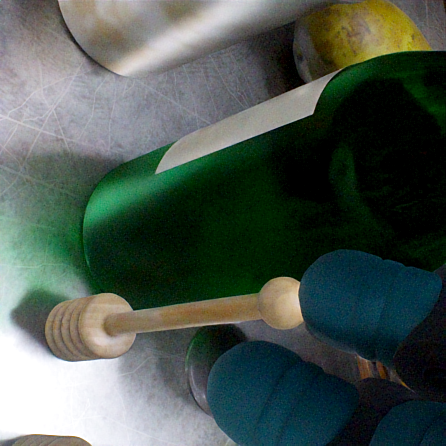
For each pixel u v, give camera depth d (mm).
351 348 110
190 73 320
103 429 269
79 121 284
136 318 231
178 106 314
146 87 305
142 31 263
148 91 306
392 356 105
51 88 279
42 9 282
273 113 209
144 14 255
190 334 299
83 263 275
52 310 263
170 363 291
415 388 107
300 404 99
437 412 91
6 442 248
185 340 297
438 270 109
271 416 100
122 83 299
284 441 99
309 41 333
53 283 267
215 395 104
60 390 262
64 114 280
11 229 261
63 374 263
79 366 268
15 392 252
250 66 342
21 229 263
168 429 285
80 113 285
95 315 245
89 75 290
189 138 244
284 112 204
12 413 250
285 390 100
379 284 106
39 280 264
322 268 110
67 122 281
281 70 354
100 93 292
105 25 271
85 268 275
